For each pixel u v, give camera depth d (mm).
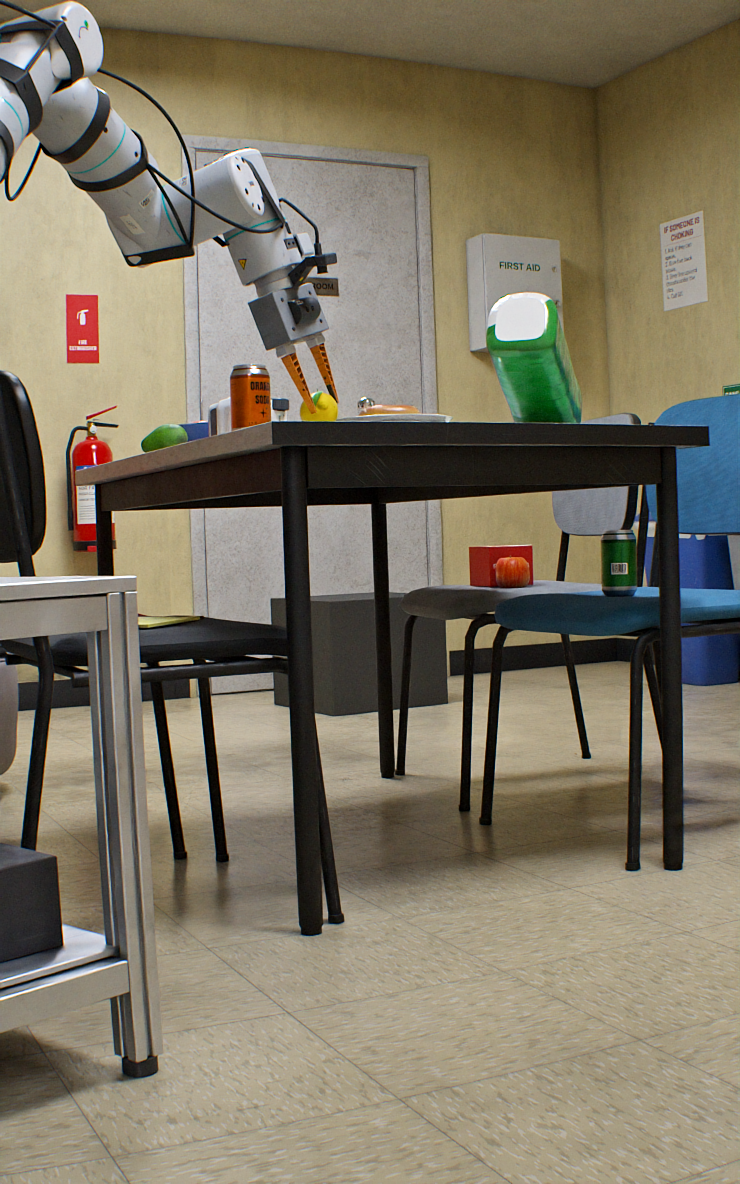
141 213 1873
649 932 1910
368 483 1989
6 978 1317
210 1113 1332
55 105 1681
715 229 5090
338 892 2025
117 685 1406
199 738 3975
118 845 1411
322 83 5175
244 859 2453
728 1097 1316
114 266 4840
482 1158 1213
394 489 3124
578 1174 1169
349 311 5256
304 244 2048
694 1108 1296
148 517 4926
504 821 2708
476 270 5403
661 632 2243
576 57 5324
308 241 2061
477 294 5407
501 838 2558
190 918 2068
